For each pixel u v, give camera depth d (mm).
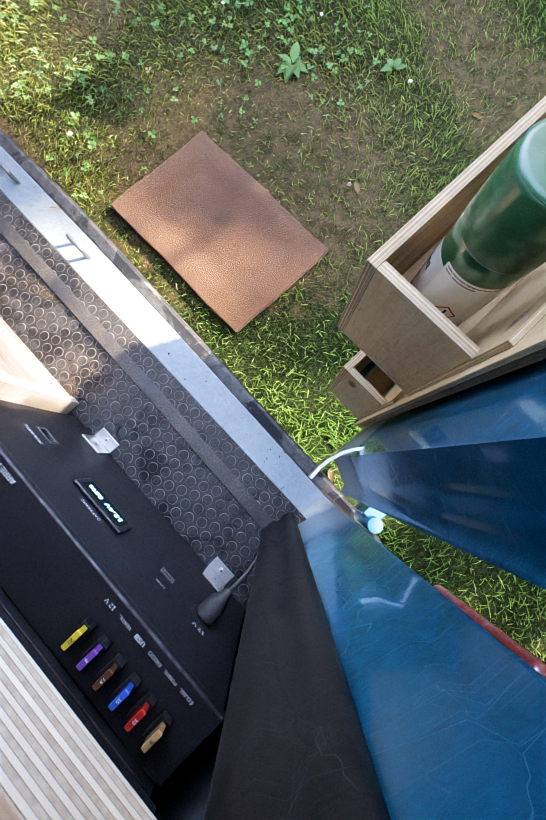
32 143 1206
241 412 638
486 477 167
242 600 553
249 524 569
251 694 154
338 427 1061
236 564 560
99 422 594
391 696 147
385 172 1181
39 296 627
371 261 240
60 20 1276
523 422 144
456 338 232
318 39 1257
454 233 219
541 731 111
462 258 216
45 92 1218
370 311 286
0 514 339
